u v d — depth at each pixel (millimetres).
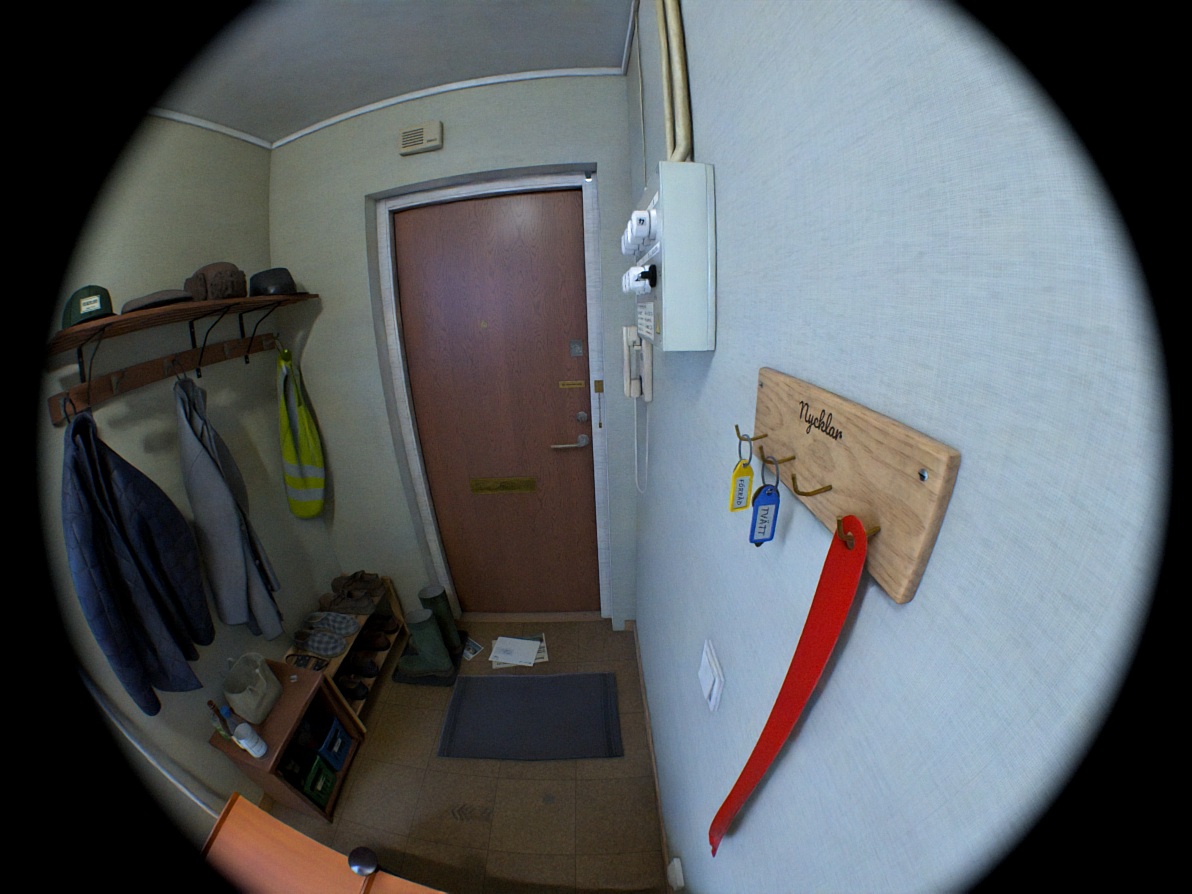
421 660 1576
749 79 265
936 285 136
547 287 1471
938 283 134
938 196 118
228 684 802
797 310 276
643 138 834
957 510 135
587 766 1220
